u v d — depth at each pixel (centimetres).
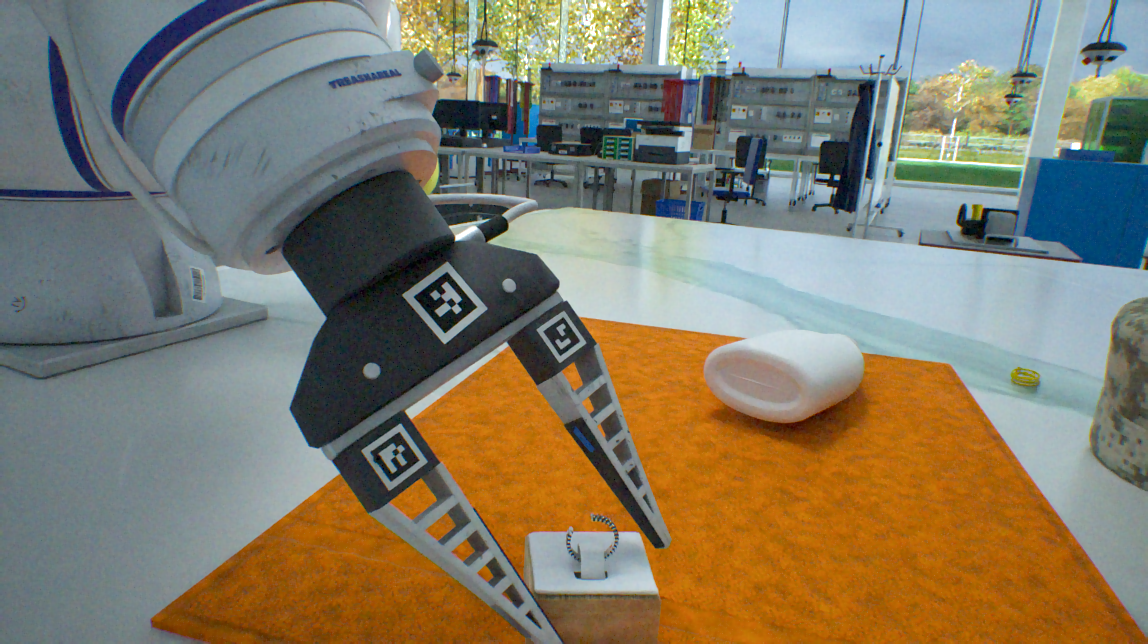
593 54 3815.8
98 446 41.0
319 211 24.0
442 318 25.8
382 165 24.3
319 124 22.4
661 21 1799.3
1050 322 82.1
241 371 53.7
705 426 47.3
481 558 24.4
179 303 59.0
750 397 46.9
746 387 47.0
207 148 22.4
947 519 37.3
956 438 47.5
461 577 24.3
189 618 27.2
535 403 49.6
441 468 24.4
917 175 2244.3
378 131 23.3
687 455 42.9
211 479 38.1
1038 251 251.3
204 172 22.7
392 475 23.5
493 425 45.7
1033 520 37.6
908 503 38.7
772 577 31.6
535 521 35.0
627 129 740.1
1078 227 520.6
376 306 24.8
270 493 37.0
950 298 91.9
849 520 36.6
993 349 70.1
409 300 25.4
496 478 39.0
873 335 72.8
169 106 22.2
